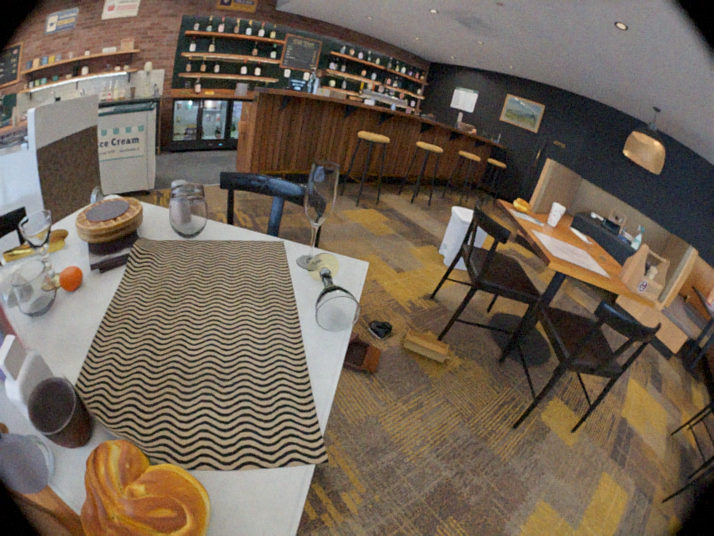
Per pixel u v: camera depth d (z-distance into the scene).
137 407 0.263
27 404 0.141
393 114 3.270
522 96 4.431
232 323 0.427
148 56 2.948
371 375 1.300
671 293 1.819
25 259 0.364
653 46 0.976
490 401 1.272
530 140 4.566
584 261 1.145
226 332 0.409
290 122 2.875
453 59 4.980
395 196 3.746
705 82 0.739
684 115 1.518
